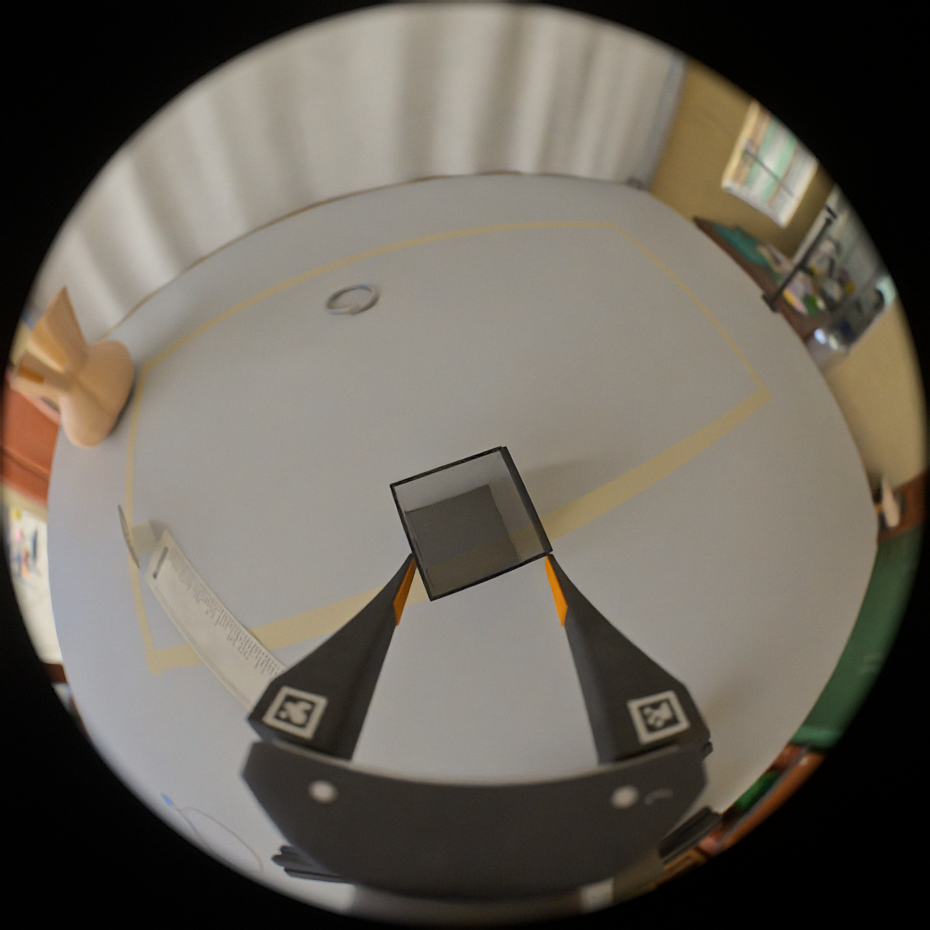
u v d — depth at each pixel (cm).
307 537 25.9
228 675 20.1
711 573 25.4
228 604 22.9
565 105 38.9
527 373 32.8
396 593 15.6
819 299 94.7
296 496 27.2
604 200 55.9
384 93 29.5
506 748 19.6
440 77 28.8
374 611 13.8
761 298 48.4
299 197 47.2
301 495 27.2
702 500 28.3
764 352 39.3
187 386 31.6
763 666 20.5
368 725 20.0
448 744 19.7
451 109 38.1
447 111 38.5
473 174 56.8
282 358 33.0
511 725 20.5
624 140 49.4
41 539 78.7
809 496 28.9
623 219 51.9
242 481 27.4
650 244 48.1
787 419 33.8
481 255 40.9
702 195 79.2
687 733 5.6
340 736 7.0
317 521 26.5
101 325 36.1
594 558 26.1
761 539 26.6
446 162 52.5
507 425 30.4
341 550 25.7
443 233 43.2
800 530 26.9
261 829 11.5
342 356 33.0
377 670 11.3
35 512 48.3
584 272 40.8
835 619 20.7
